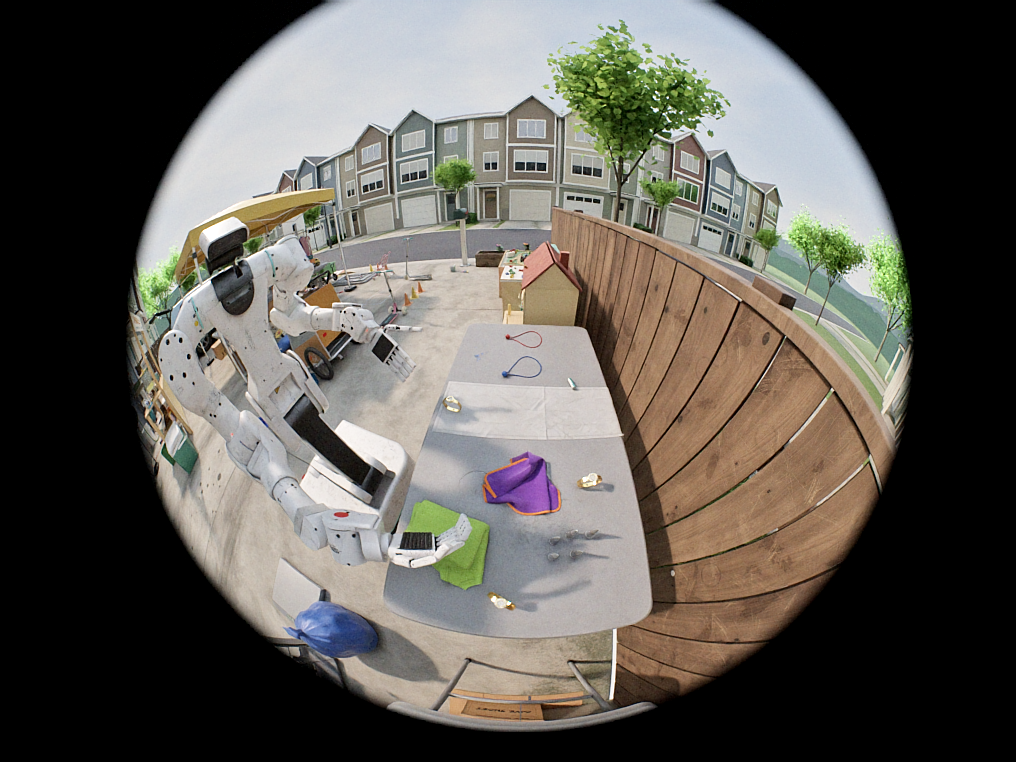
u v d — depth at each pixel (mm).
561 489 495
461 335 2412
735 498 259
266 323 325
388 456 870
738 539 190
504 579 301
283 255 344
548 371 874
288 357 429
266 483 194
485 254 4395
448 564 305
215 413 148
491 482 501
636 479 742
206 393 131
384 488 858
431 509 411
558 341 1043
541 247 1450
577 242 2042
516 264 3122
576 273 2121
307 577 346
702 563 246
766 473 203
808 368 159
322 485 655
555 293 1130
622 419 980
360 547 213
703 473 395
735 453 308
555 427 660
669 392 631
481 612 226
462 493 480
